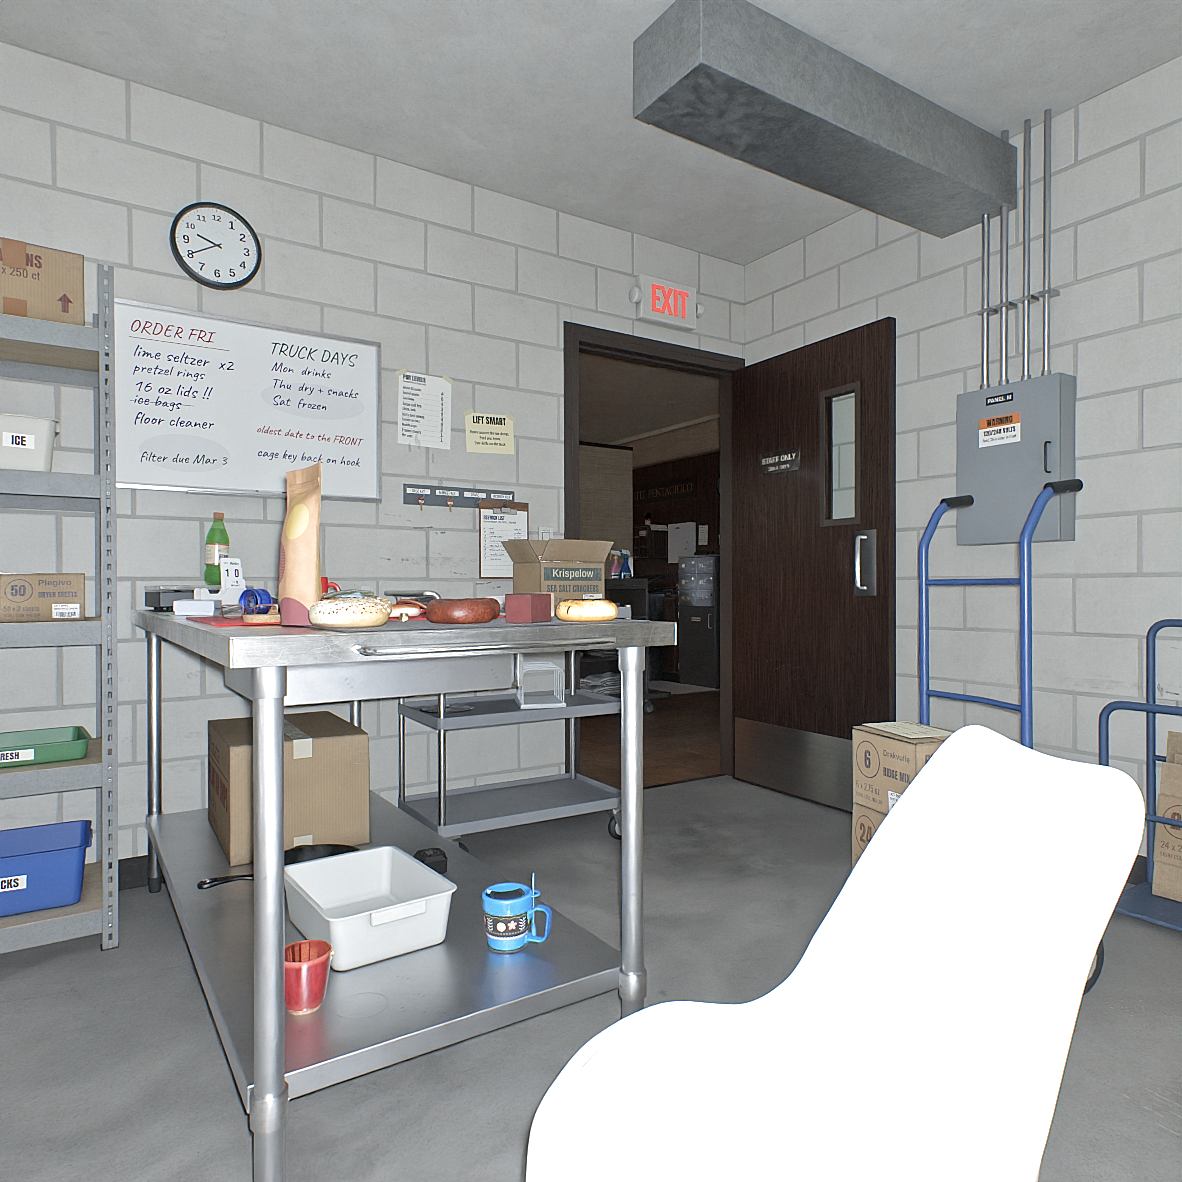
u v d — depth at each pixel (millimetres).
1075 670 2765
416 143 2971
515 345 3374
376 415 3035
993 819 806
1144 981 1980
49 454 2141
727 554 4136
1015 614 2936
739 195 3369
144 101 2629
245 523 2797
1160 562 2551
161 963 2088
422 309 3148
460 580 3241
